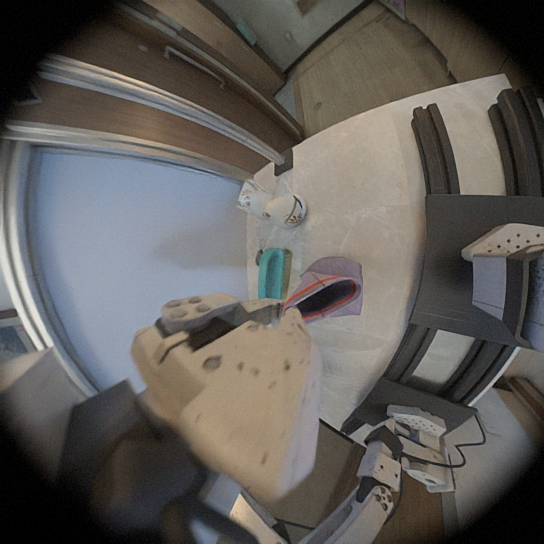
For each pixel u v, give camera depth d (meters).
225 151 0.438
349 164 0.145
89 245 0.093
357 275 0.160
